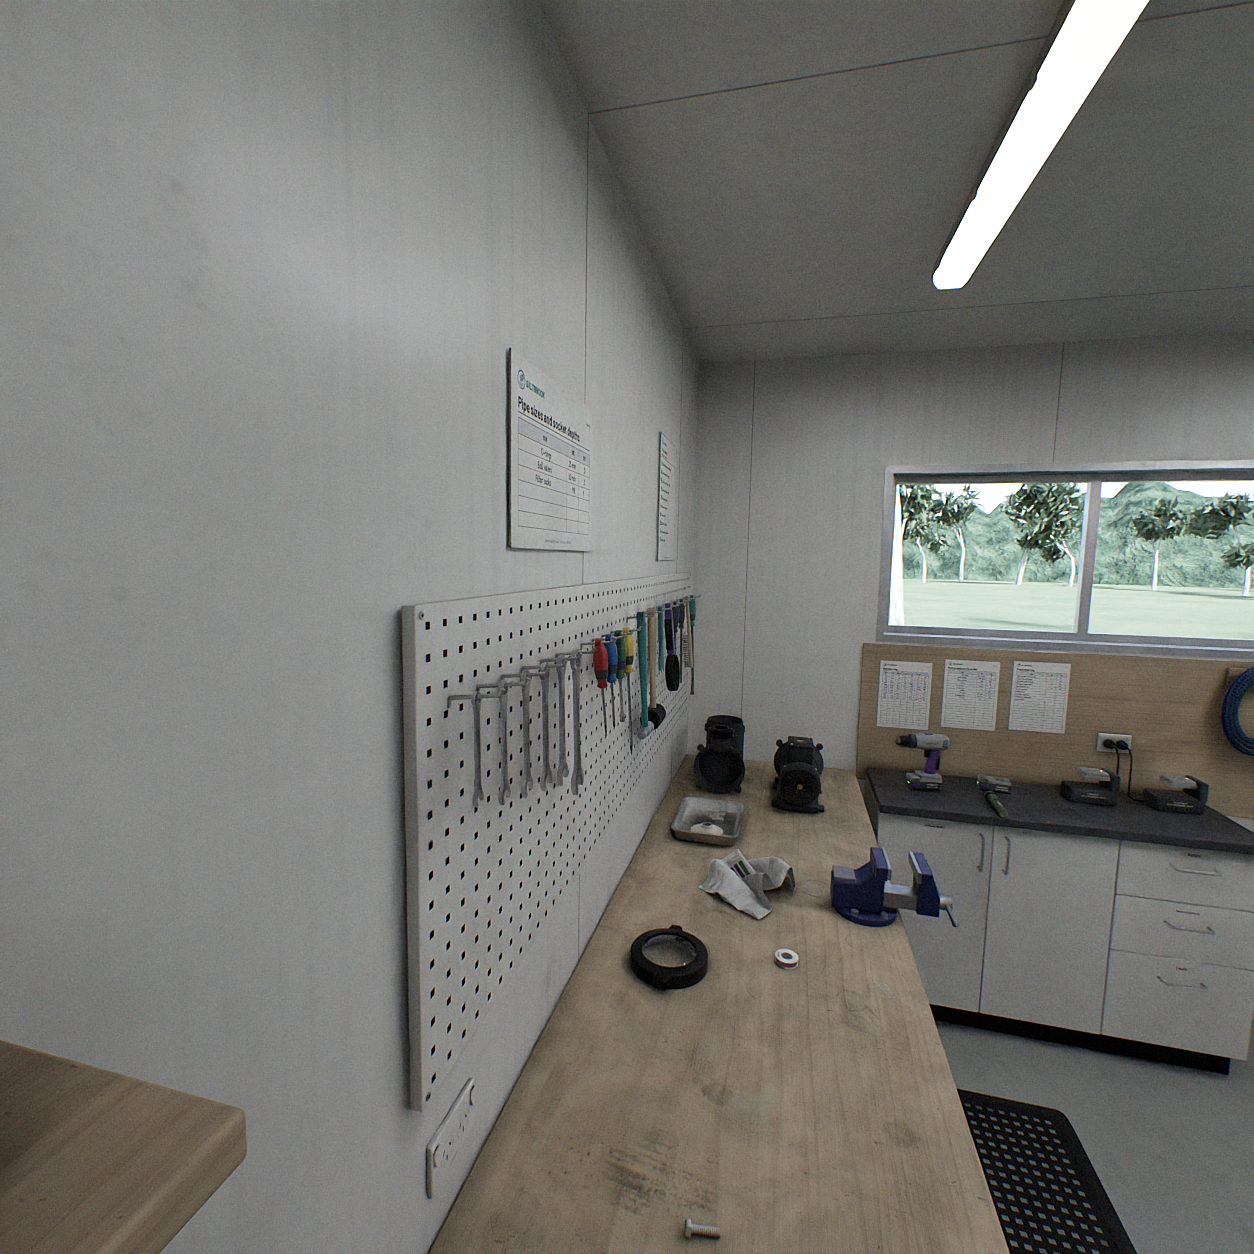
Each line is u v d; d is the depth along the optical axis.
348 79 0.596
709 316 2.285
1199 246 1.729
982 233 1.517
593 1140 0.990
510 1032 1.074
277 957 0.557
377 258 0.648
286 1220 0.583
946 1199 0.909
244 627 0.508
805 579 2.815
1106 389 2.463
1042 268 1.871
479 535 0.888
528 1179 0.926
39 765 0.371
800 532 2.801
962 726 2.697
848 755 2.841
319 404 0.577
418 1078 0.759
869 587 2.751
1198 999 2.202
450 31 0.761
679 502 2.498
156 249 0.425
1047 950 2.309
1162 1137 2.011
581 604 1.271
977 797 2.473
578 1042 1.188
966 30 1.043
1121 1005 2.265
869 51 1.088
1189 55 1.087
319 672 0.592
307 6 0.544
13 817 0.360
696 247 1.781
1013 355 2.531
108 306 0.397
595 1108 1.047
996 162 1.286
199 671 0.470
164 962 0.454
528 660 1.018
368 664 0.662
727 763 2.487
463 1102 0.895
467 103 0.806
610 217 1.429
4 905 0.358
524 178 0.980
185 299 0.447
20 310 0.353
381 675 0.684
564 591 1.170
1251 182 1.440
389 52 0.652
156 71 0.421
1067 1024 2.316
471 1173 0.934
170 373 0.439
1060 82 1.040
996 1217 0.886
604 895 1.640
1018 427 2.550
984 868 2.337
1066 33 0.968
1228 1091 2.193
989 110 1.225
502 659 0.923
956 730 2.706
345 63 0.591
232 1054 0.515
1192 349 2.382
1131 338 2.427
